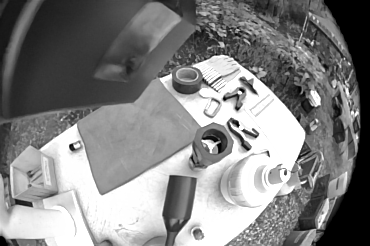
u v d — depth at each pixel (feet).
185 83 1.345
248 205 0.508
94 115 1.310
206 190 0.899
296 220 1.276
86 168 1.085
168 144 1.141
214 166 1.001
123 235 0.721
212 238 0.644
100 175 1.020
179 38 0.167
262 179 0.475
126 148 1.163
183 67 1.505
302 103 3.709
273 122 1.123
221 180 0.867
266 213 2.028
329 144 2.051
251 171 0.573
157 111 1.340
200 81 1.350
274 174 0.407
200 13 4.933
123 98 0.171
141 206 0.877
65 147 1.231
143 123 1.295
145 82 0.197
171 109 1.318
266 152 0.971
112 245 0.615
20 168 0.832
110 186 0.963
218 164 1.005
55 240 0.535
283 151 0.918
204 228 0.714
